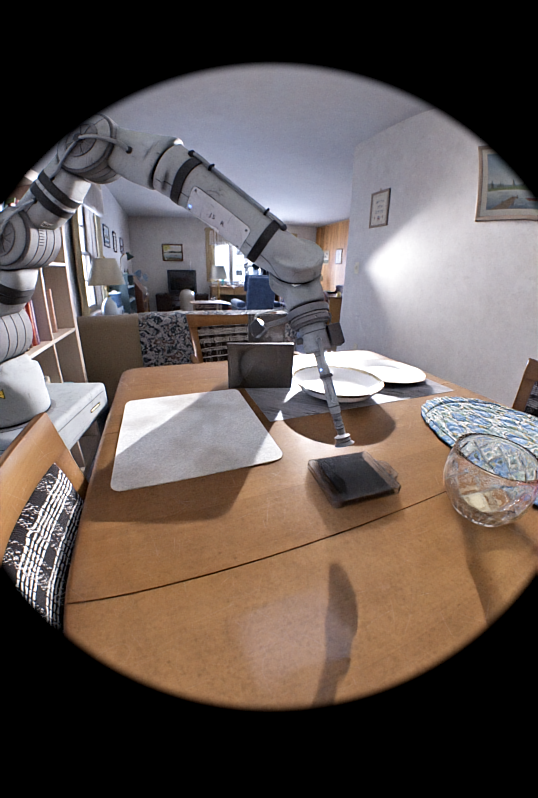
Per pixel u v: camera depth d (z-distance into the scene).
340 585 0.297
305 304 0.439
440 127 1.647
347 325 3.134
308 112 2.008
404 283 2.283
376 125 2.112
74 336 1.567
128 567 0.305
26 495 0.319
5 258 0.385
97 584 0.280
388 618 0.260
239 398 0.760
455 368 1.916
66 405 0.592
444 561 0.320
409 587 0.291
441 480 0.466
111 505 0.394
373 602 0.277
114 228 4.520
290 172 3.487
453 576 0.299
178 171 0.373
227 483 0.453
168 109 1.911
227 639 0.241
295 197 4.703
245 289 4.934
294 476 0.474
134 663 0.208
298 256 0.425
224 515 0.391
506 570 0.295
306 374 0.887
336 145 2.609
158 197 4.680
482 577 0.293
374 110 1.864
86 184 0.410
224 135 2.464
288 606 0.275
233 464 0.495
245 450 0.536
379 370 1.009
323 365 0.449
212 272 4.793
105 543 0.332
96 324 1.827
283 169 3.386
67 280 1.452
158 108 1.873
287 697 0.192
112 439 0.557
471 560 0.317
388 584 0.296
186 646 0.232
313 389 0.789
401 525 0.377
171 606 0.268
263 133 2.424
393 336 2.479
